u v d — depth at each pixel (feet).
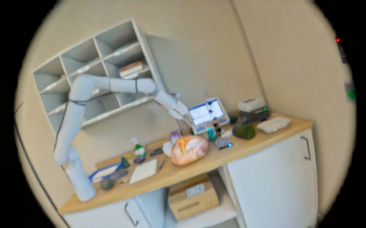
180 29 3.757
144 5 3.627
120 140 4.129
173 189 3.445
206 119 3.543
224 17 3.745
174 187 3.509
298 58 2.423
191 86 3.982
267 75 3.579
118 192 2.454
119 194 2.379
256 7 2.905
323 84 2.100
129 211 2.501
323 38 1.769
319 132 2.516
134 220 2.533
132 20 2.775
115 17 3.642
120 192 2.431
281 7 2.276
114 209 2.487
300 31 2.134
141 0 3.603
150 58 3.173
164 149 3.231
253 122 3.304
